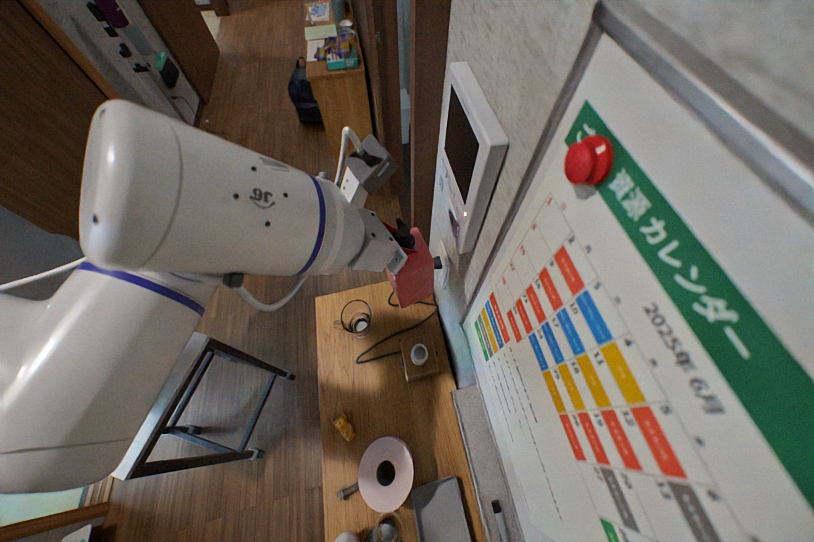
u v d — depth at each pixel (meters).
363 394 0.704
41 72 1.273
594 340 0.182
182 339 0.259
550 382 0.245
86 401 0.197
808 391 0.089
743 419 0.108
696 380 0.123
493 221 0.335
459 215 0.378
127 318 0.219
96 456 0.202
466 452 0.435
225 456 1.049
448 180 0.401
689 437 0.130
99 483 1.250
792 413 0.094
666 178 0.121
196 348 0.833
